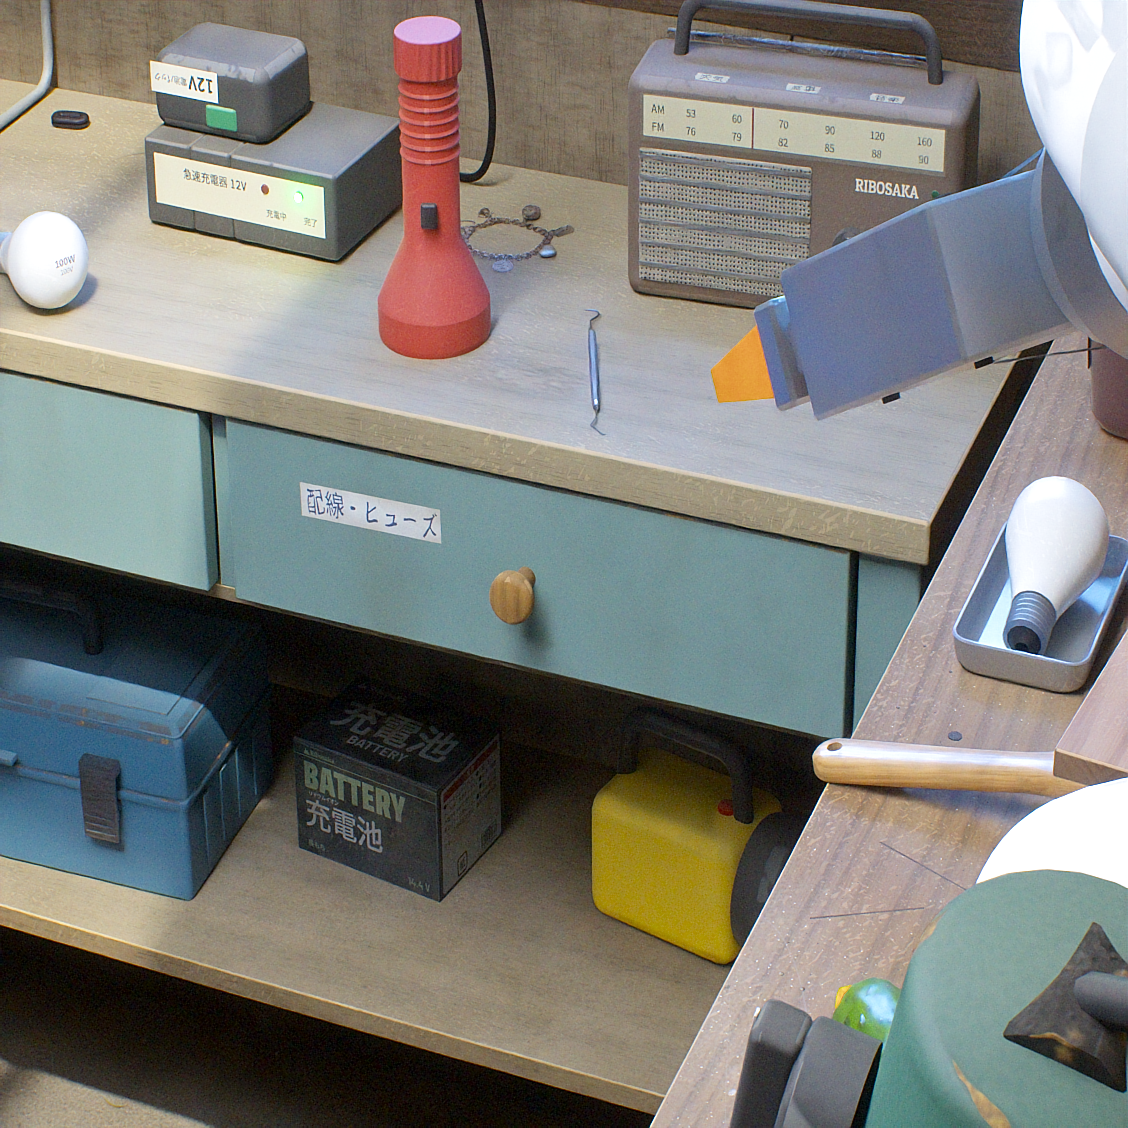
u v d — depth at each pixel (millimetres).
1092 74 769
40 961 2954
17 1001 2910
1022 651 1690
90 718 2394
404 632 2151
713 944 2342
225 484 2184
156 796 2396
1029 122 2233
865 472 2004
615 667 2092
